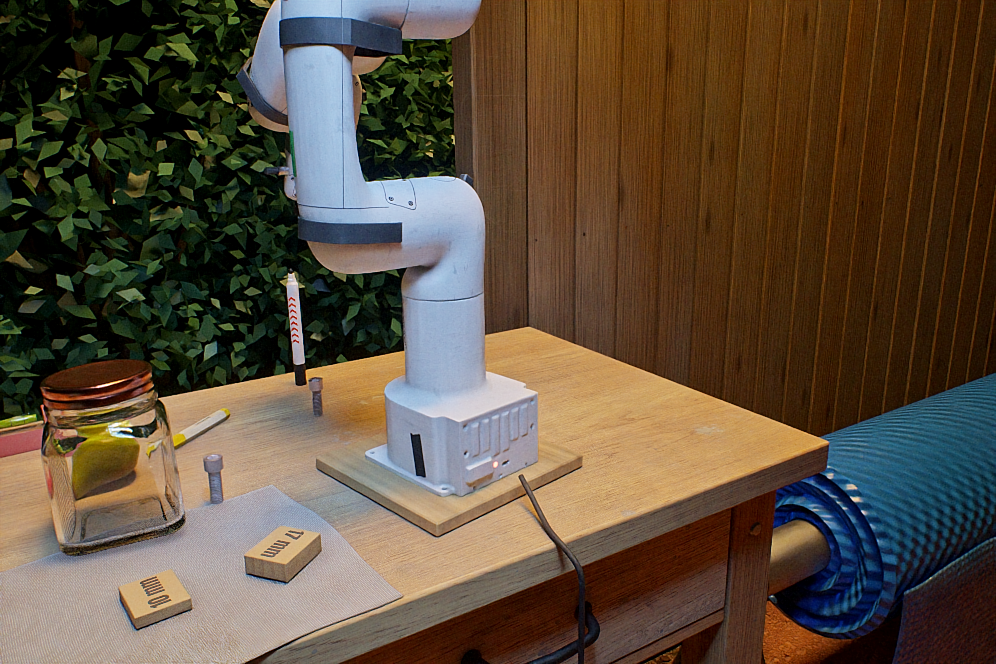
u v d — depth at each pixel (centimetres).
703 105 151.6
